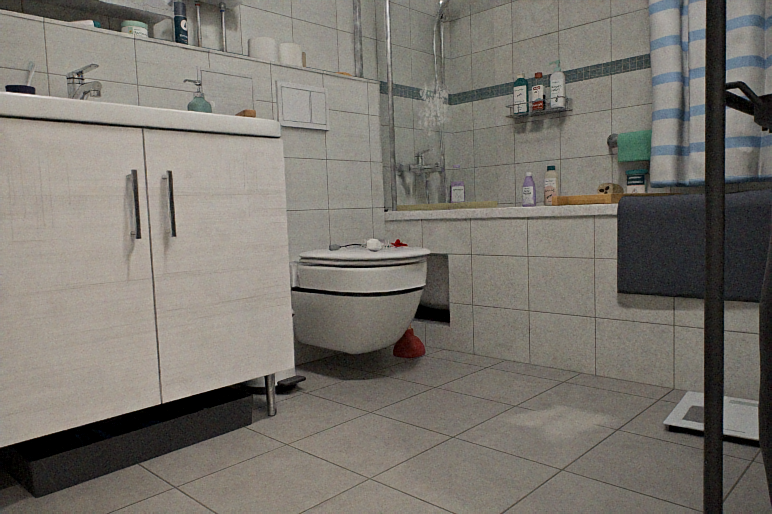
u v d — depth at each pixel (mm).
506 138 3001
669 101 1799
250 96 2086
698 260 1721
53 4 1783
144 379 1372
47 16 1776
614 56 2590
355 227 2478
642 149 2456
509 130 2986
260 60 2112
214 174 1488
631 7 2523
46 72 1618
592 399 1745
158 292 1391
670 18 1781
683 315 1777
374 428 1578
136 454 1402
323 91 2315
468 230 2302
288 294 1666
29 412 1201
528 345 2158
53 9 1787
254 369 1590
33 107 1182
